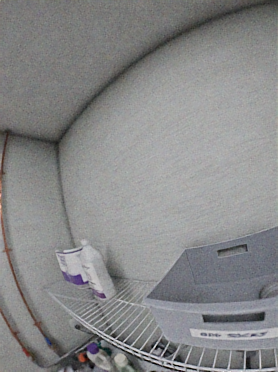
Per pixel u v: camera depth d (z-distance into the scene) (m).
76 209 0.776
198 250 0.337
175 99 0.402
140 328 0.487
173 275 0.263
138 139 0.502
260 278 0.198
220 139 0.325
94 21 0.230
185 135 0.392
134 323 0.513
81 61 0.420
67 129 0.895
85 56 0.399
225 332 0.085
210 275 0.301
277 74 0.159
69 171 0.835
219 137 0.327
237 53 0.222
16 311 0.324
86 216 0.710
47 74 0.414
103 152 0.624
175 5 0.172
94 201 0.663
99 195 0.638
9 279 0.396
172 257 0.416
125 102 0.545
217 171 0.337
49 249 0.667
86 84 0.576
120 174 0.557
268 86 0.196
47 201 0.784
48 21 0.160
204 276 0.312
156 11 0.211
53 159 0.929
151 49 0.431
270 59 0.152
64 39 0.272
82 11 0.168
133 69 0.517
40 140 0.868
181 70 0.371
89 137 0.703
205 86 0.329
